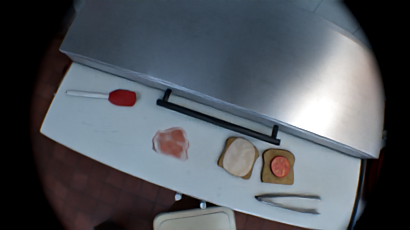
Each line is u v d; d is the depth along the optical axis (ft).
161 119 1.691
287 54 1.582
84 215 3.887
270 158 1.639
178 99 1.759
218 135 1.698
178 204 3.484
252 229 4.179
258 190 1.593
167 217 2.581
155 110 1.709
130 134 1.627
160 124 1.677
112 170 4.265
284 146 1.726
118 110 1.676
